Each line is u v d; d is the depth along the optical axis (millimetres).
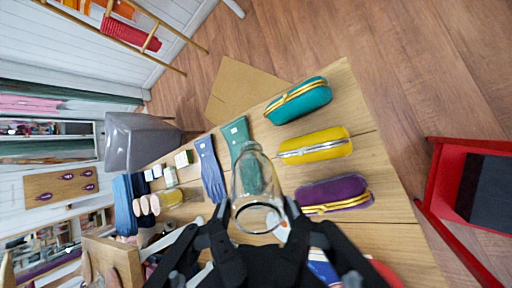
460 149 614
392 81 818
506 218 513
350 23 909
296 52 1101
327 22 977
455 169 624
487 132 665
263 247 110
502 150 375
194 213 636
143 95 2418
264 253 104
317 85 256
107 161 1662
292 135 371
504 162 507
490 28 651
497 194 518
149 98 2474
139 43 1463
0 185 1316
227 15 1456
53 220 2234
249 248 109
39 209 1412
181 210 695
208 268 568
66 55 1637
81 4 1171
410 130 790
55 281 654
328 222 124
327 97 279
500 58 641
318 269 354
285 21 1135
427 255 253
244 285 81
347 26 918
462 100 695
